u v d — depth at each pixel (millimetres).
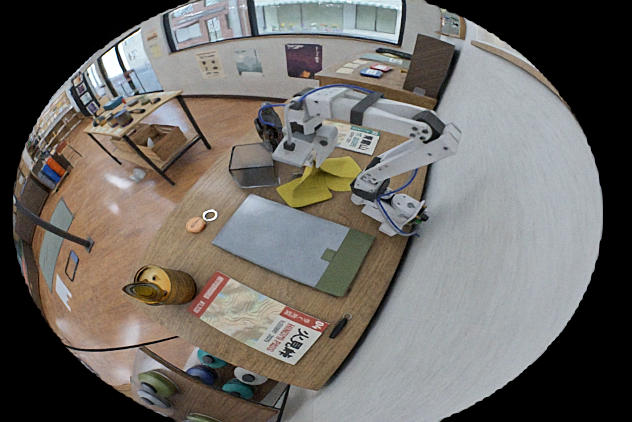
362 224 381
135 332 915
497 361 50
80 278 1070
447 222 264
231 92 1993
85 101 849
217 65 1568
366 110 182
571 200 55
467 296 140
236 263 351
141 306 303
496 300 101
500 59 107
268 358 267
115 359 715
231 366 510
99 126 948
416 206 314
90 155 1861
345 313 306
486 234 160
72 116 2341
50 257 1122
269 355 270
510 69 97
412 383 104
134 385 166
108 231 1295
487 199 179
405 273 325
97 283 1071
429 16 412
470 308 125
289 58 1344
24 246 817
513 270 100
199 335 284
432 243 283
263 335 285
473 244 176
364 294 320
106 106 1020
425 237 322
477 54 190
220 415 166
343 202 403
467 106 293
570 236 51
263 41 1169
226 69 1620
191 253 359
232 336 282
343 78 608
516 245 109
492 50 101
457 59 352
